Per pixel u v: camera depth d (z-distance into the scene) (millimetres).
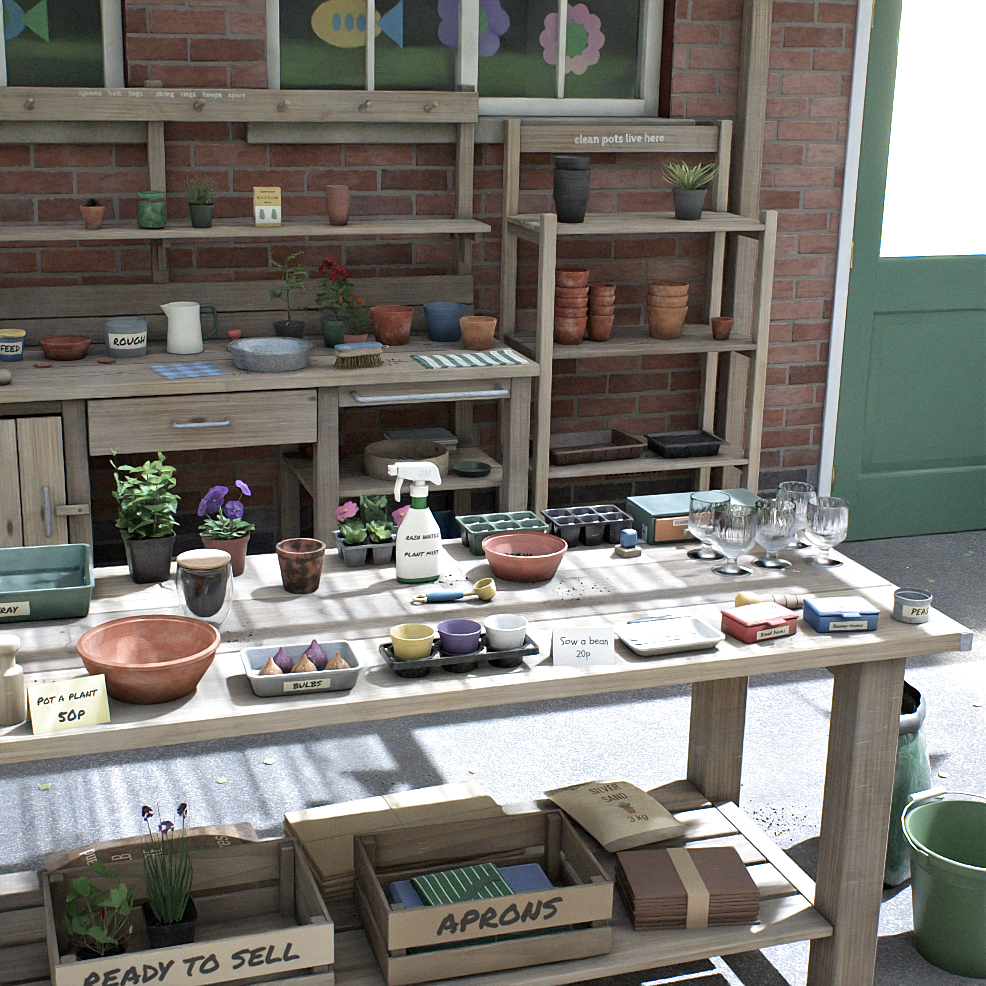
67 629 2643
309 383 4237
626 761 3974
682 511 3154
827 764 2870
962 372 5696
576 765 3945
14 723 2279
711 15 5009
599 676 2520
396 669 2444
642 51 5093
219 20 4531
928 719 4262
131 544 2827
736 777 3392
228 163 4650
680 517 3148
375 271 4885
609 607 2803
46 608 2667
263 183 4698
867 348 5535
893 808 3345
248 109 4530
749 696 4382
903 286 5513
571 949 2741
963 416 5750
